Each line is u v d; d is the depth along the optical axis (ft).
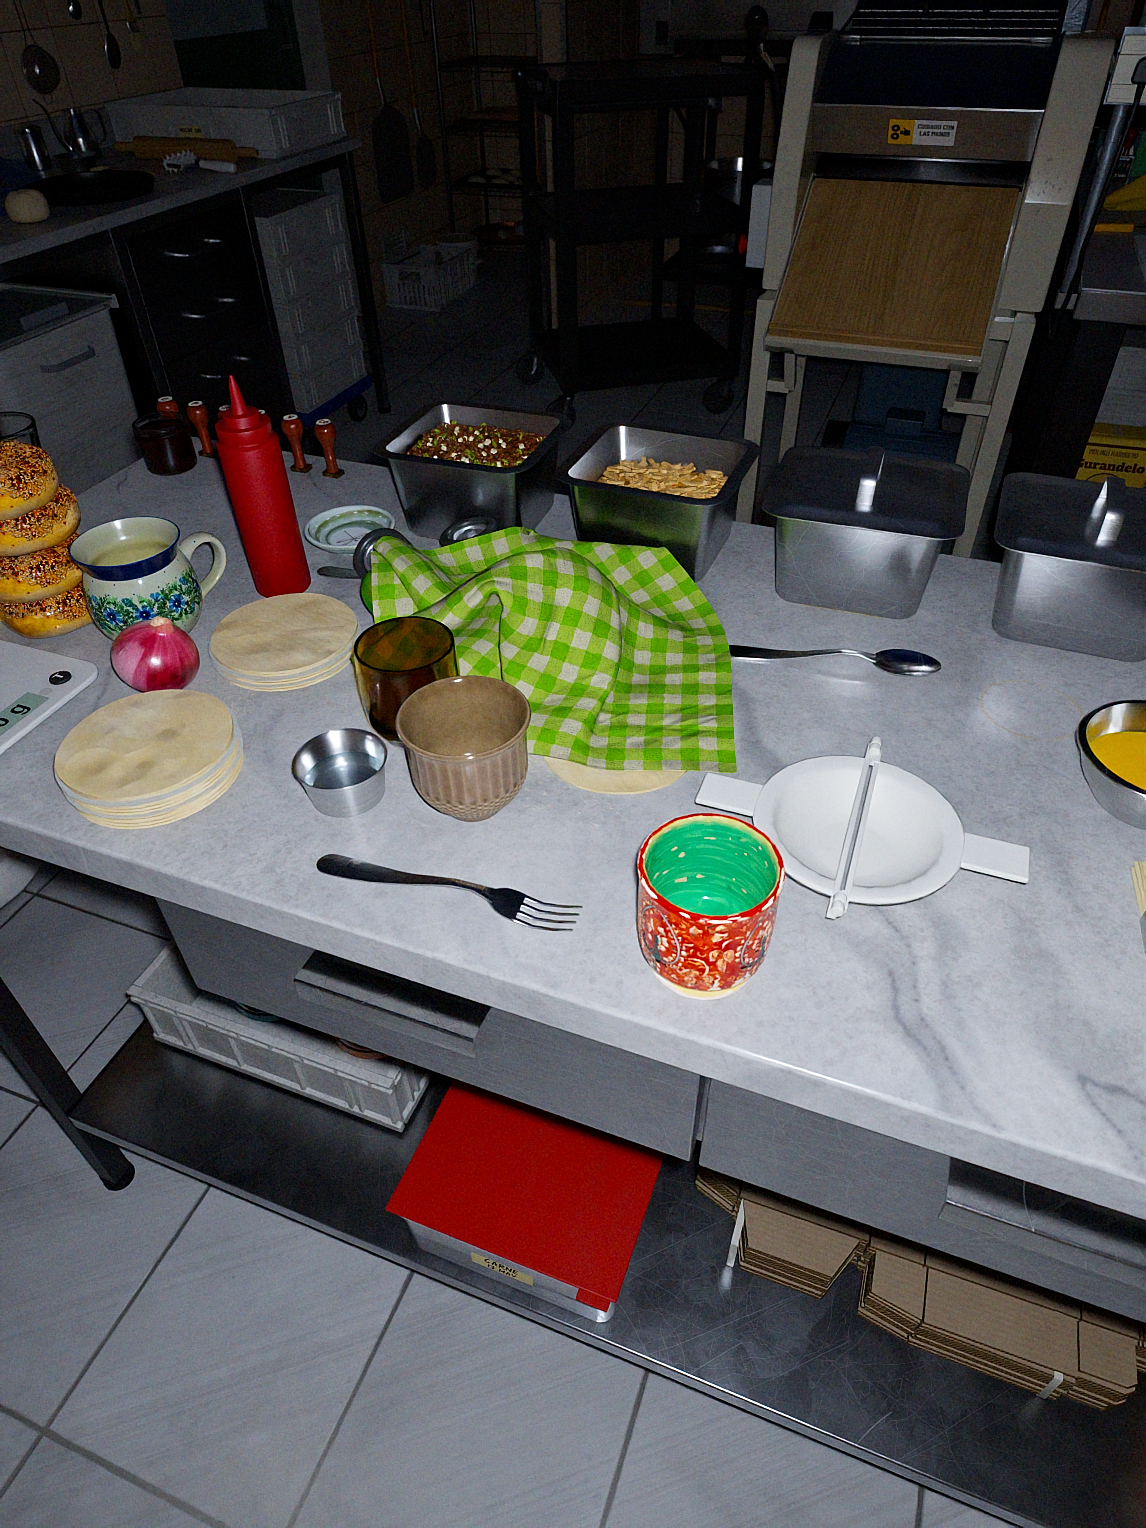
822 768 2.299
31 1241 4.458
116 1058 4.364
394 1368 4.037
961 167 6.469
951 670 2.748
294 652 2.744
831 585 2.922
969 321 6.114
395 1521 3.649
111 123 9.629
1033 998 1.907
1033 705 2.619
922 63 6.109
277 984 2.457
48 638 2.955
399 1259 3.720
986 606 3.001
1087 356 5.873
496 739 2.380
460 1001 2.139
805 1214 3.579
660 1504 3.674
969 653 2.810
